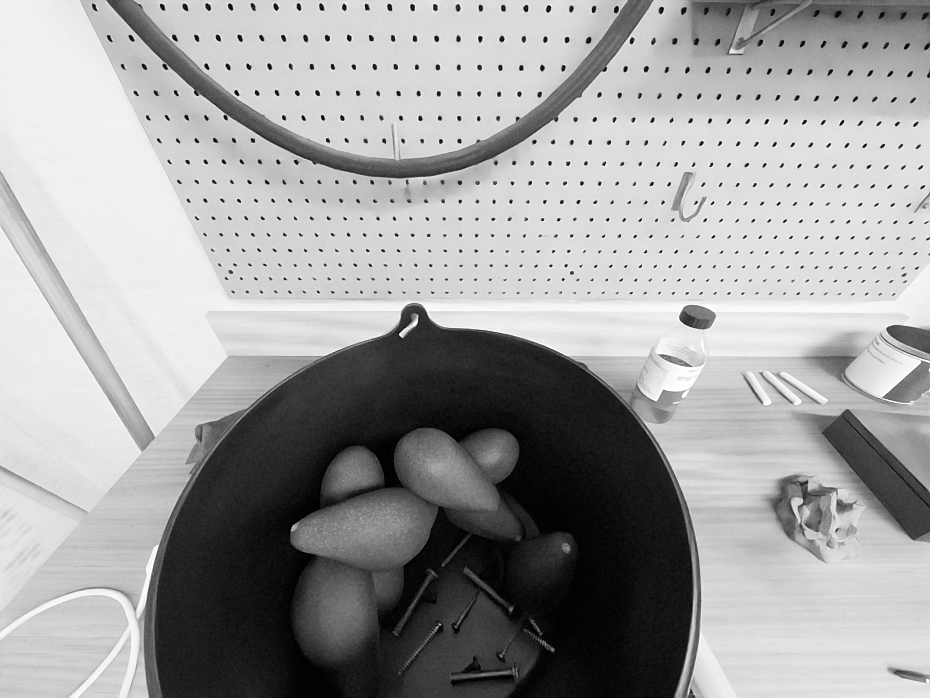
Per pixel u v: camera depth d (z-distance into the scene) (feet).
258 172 1.535
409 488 1.009
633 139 1.460
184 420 1.809
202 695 0.535
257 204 1.622
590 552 1.007
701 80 1.333
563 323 2.092
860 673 1.030
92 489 3.350
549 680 0.900
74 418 2.739
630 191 1.593
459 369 1.257
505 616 1.126
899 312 2.123
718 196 1.608
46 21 1.268
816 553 1.289
